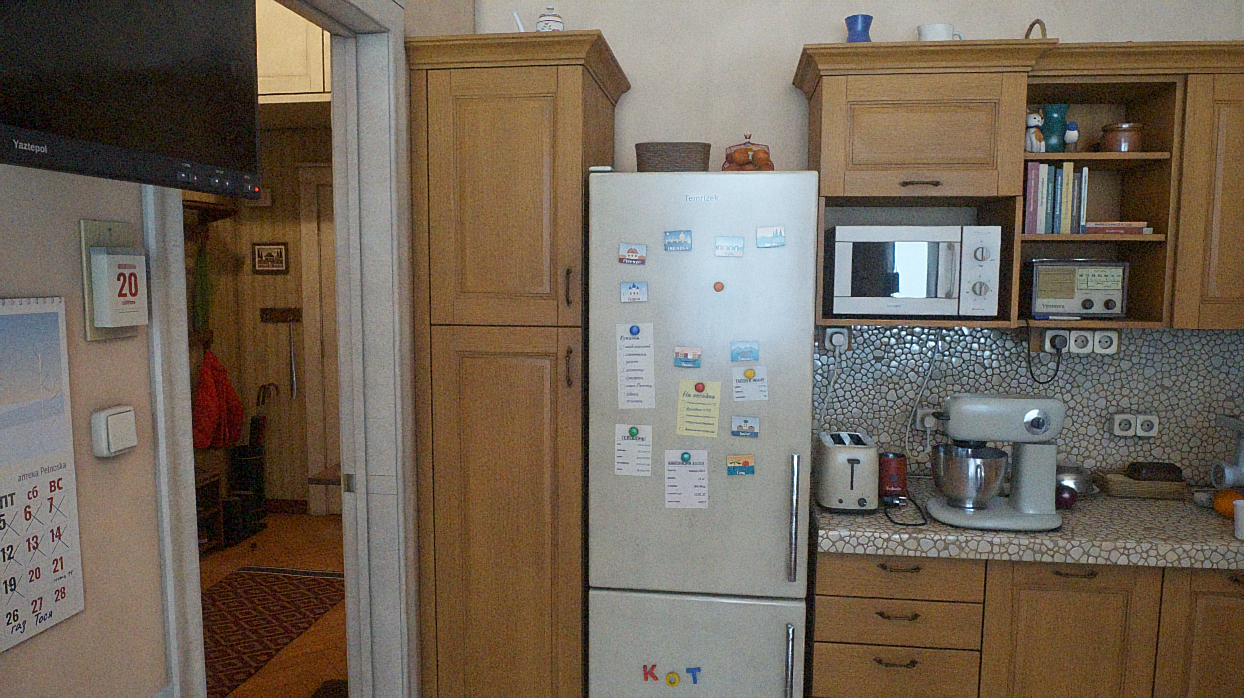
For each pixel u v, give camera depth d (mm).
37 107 822
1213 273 2281
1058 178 2353
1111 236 2335
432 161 2299
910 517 2316
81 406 1145
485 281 2312
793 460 2131
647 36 2772
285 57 4230
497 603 2400
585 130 2276
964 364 2721
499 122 2264
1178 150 2278
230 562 4450
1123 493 2519
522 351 2316
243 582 4150
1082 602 2172
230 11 1138
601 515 2278
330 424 5272
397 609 2283
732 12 2727
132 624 1251
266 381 5304
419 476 2394
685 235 2166
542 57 2219
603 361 2235
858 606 2254
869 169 2336
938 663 2239
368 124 2161
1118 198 2597
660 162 2361
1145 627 2154
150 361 1282
